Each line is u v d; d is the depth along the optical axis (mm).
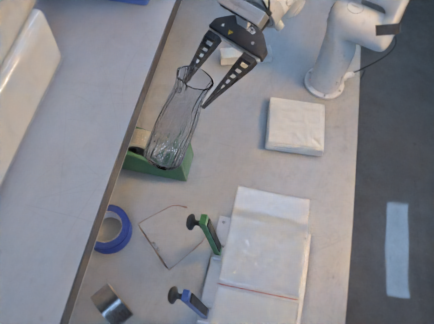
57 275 378
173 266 955
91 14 535
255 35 719
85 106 466
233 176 1106
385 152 2024
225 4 684
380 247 1797
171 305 947
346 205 1078
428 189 1937
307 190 1094
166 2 549
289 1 728
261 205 1069
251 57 717
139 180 1091
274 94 1236
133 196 1069
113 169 432
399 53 2339
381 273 1743
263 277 972
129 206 1056
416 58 2328
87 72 489
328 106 1223
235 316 929
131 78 487
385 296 1697
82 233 398
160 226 1035
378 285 1719
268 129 1141
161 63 1277
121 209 1007
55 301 367
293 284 967
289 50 1321
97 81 483
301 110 1171
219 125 1178
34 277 376
